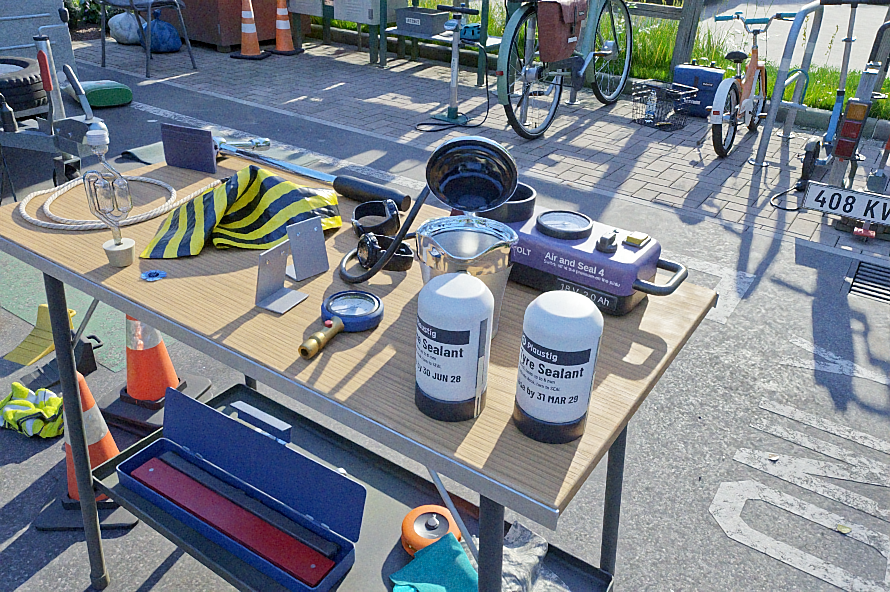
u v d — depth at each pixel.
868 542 1.549
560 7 3.627
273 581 1.107
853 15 3.756
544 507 0.566
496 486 0.588
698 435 1.843
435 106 4.691
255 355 0.726
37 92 2.800
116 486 1.266
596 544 1.510
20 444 1.694
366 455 1.357
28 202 1.044
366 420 0.652
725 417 1.915
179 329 0.775
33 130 2.733
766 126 3.817
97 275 0.859
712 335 2.287
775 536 1.553
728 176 3.714
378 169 3.540
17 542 1.443
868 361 2.195
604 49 4.804
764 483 1.698
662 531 1.550
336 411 0.672
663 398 1.977
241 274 0.879
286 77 5.227
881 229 3.023
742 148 4.173
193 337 0.765
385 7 5.501
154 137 3.821
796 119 4.714
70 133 2.580
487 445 0.622
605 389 0.703
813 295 2.567
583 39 4.496
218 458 1.264
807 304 2.504
